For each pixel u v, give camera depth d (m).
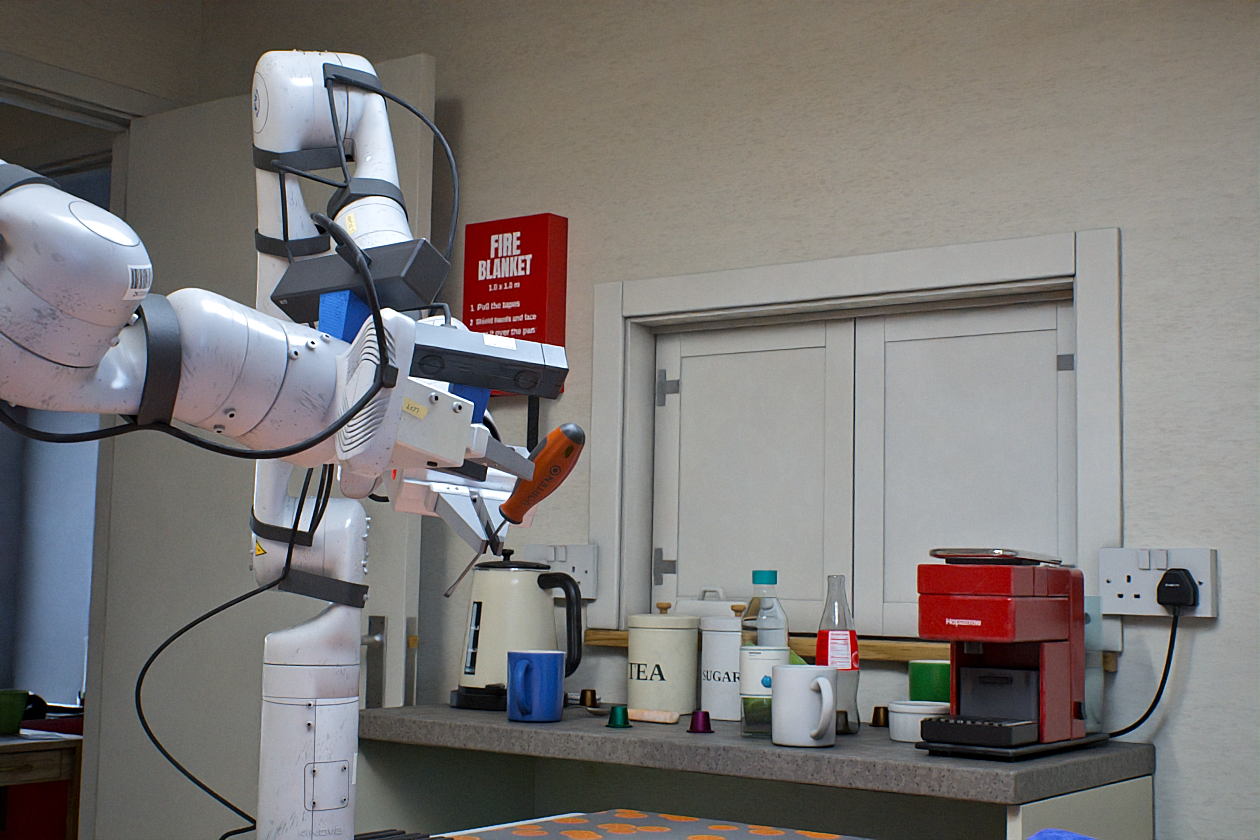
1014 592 1.941
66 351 0.815
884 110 2.527
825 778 1.978
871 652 2.425
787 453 2.660
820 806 2.486
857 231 2.536
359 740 2.471
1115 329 2.268
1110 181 2.306
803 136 2.608
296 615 2.940
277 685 1.579
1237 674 2.146
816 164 2.590
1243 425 2.170
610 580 2.736
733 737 2.168
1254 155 2.192
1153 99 2.280
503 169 2.975
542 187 2.917
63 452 9.949
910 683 2.290
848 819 2.457
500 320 2.877
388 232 1.397
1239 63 2.215
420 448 0.940
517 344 1.181
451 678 2.941
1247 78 2.207
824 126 2.587
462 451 0.963
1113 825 2.067
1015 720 1.980
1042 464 2.405
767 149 2.646
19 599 10.080
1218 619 2.167
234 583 3.044
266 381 0.886
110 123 3.374
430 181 2.881
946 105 2.466
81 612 9.709
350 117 1.496
